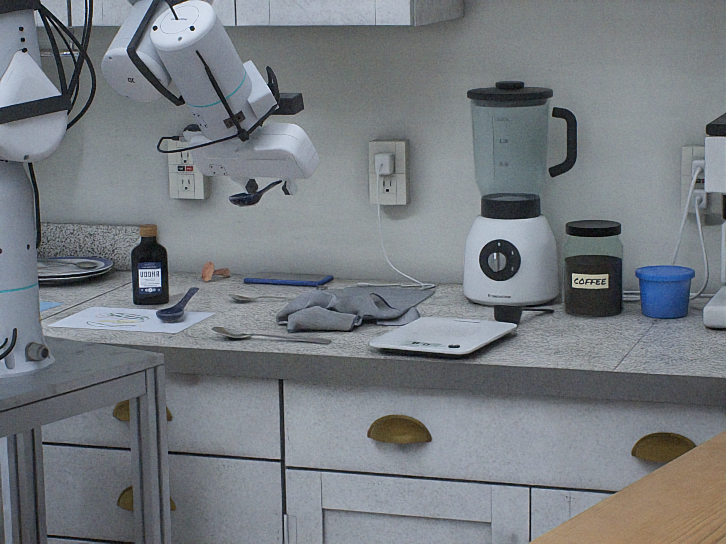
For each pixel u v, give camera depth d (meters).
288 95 2.780
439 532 2.921
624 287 3.364
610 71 3.304
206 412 3.004
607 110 3.318
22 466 2.958
